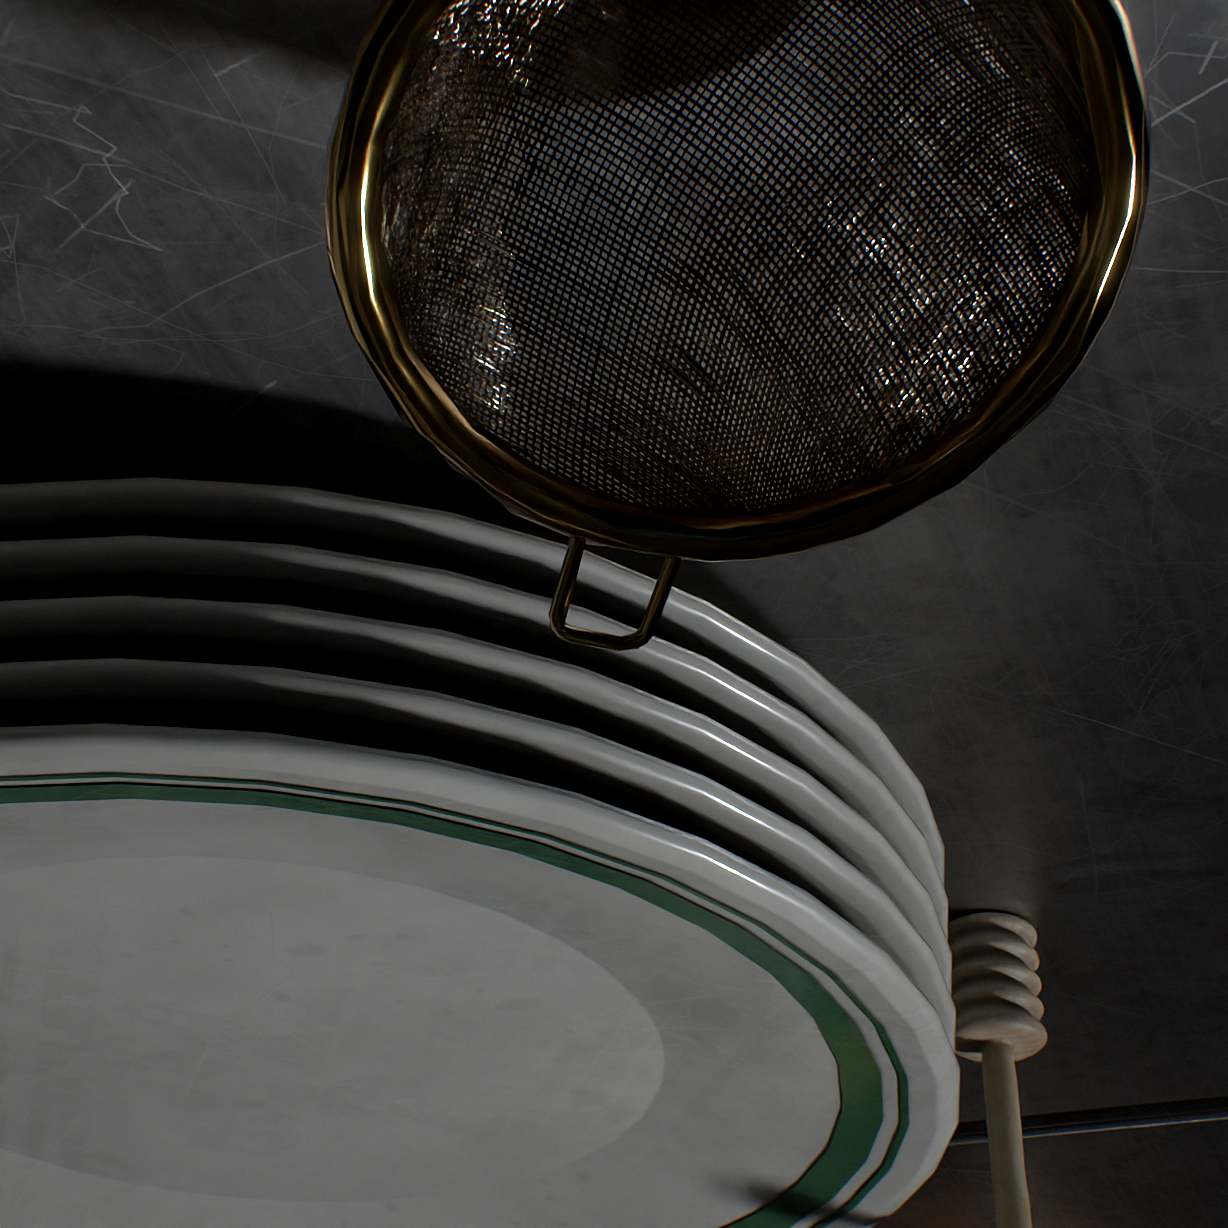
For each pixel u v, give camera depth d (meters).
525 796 0.308
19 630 0.315
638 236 0.305
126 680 0.306
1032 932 0.465
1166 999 0.494
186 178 0.299
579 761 0.319
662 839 0.317
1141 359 0.322
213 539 0.335
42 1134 0.446
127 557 0.319
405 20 0.214
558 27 0.276
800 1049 0.385
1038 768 0.416
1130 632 0.378
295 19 0.277
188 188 0.301
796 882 0.348
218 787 0.312
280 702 0.308
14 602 0.315
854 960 0.344
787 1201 0.438
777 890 0.328
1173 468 0.342
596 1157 0.446
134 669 0.306
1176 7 0.271
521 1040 0.402
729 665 0.355
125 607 0.312
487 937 0.369
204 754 0.301
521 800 0.308
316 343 0.325
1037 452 0.340
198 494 0.324
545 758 0.318
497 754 0.319
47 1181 0.463
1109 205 0.230
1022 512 0.352
